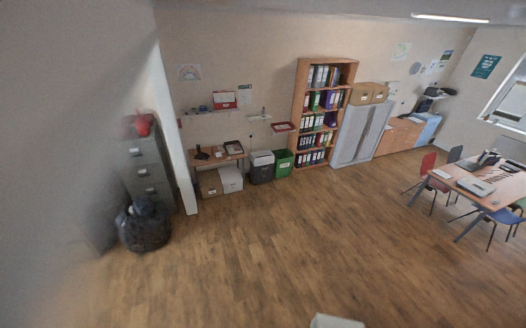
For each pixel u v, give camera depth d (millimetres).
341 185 3644
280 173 3672
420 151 4777
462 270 2442
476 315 2061
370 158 4309
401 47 3558
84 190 179
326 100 3301
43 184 141
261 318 1964
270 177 3582
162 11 2116
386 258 2528
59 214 142
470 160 3169
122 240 2230
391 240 2745
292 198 3323
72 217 156
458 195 3554
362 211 3153
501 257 2605
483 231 2934
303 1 1437
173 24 2210
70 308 1966
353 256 2532
